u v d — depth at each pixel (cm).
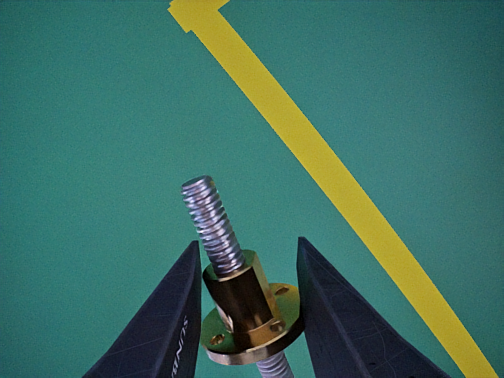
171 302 7.6
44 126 31.0
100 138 31.1
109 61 30.6
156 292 7.9
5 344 32.5
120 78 30.8
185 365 7.9
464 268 32.7
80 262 32.0
